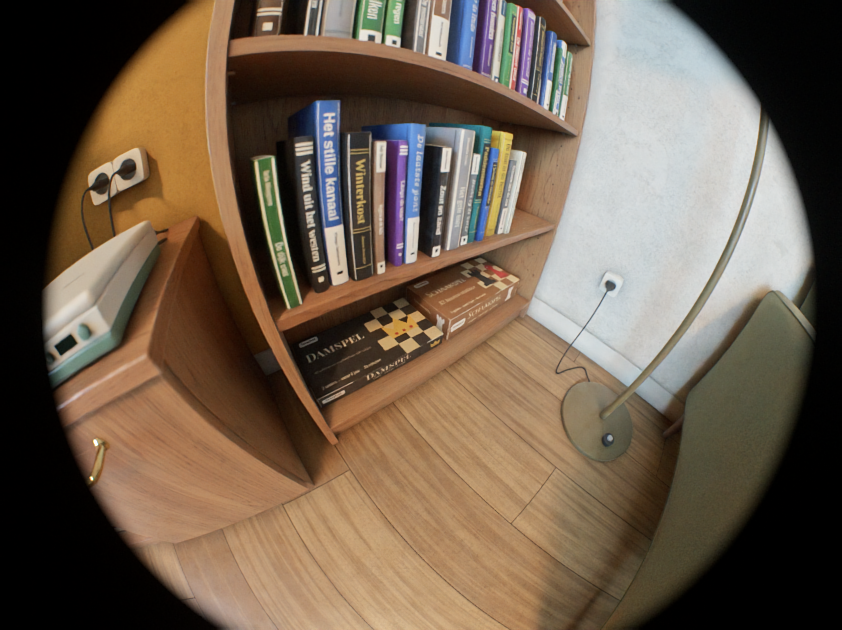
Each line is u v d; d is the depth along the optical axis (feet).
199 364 0.620
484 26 0.691
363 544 1.060
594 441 1.668
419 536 1.153
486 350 2.588
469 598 0.771
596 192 1.903
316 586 0.729
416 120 1.628
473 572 0.936
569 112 1.605
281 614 0.455
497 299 2.573
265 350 1.916
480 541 1.127
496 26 0.716
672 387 1.739
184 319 0.610
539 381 2.286
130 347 0.275
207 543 0.666
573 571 0.823
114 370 0.216
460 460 1.641
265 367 1.965
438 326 2.260
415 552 1.055
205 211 1.066
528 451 1.698
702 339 1.388
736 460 0.396
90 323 0.170
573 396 2.078
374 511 1.269
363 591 0.772
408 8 0.517
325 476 1.417
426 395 2.102
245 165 1.052
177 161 0.760
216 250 1.247
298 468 1.255
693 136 0.892
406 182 1.029
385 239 1.241
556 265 2.589
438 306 2.222
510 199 1.651
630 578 0.593
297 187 0.736
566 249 2.417
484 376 2.313
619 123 1.393
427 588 0.838
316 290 1.024
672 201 1.328
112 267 0.255
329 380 1.637
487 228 1.682
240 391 0.990
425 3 0.487
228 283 1.421
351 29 0.455
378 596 0.757
